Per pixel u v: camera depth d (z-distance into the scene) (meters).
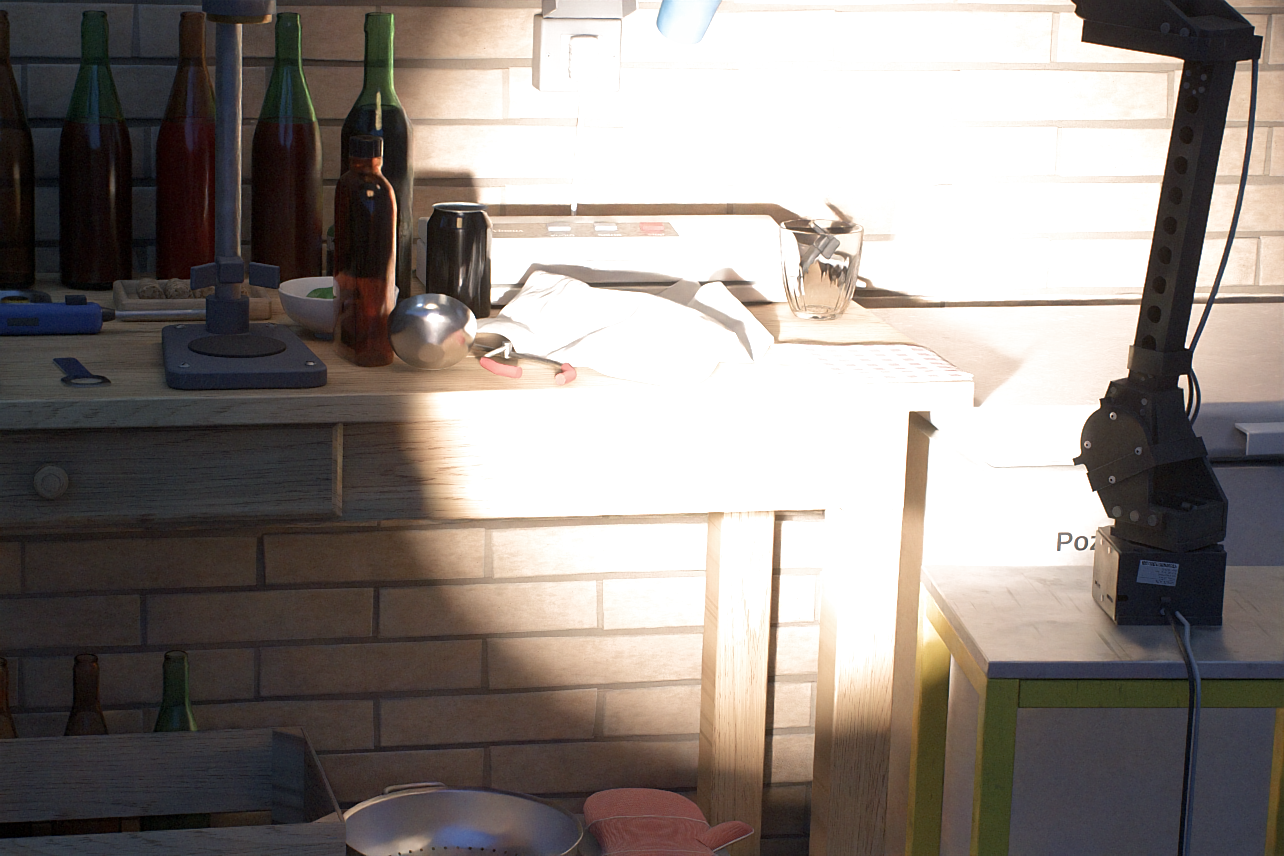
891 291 3.771
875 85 3.704
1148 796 3.327
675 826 3.598
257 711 3.705
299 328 3.295
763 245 3.491
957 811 3.299
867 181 3.733
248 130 3.551
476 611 3.739
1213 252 3.847
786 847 3.897
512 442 3.131
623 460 3.161
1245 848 3.367
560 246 3.440
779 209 3.711
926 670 3.082
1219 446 3.250
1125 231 3.821
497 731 3.779
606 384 3.096
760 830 3.762
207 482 3.051
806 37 3.672
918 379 3.148
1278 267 3.872
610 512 3.170
